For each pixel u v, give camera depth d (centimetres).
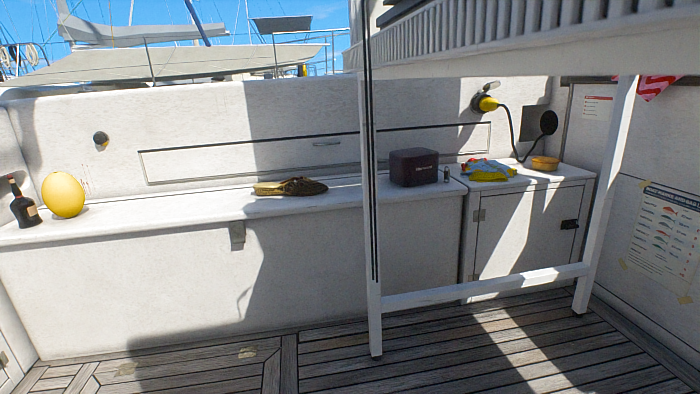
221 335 115.2
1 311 96.5
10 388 95.7
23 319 101.5
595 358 97.2
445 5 24.8
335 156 130.7
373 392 92.1
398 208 109.9
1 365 93.8
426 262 118.8
